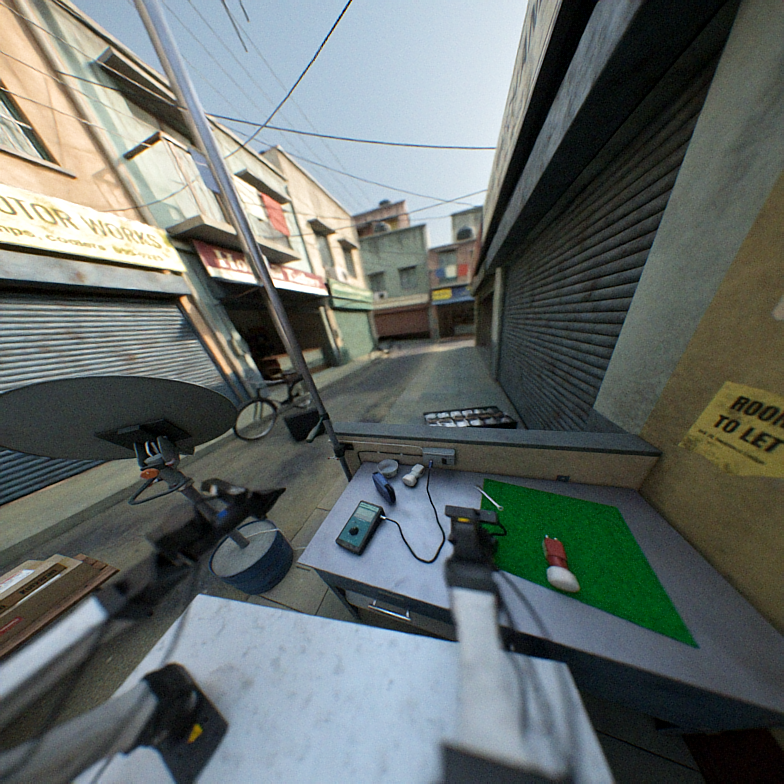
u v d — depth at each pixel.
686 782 0.574
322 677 0.433
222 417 0.982
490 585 0.323
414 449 0.982
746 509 0.483
